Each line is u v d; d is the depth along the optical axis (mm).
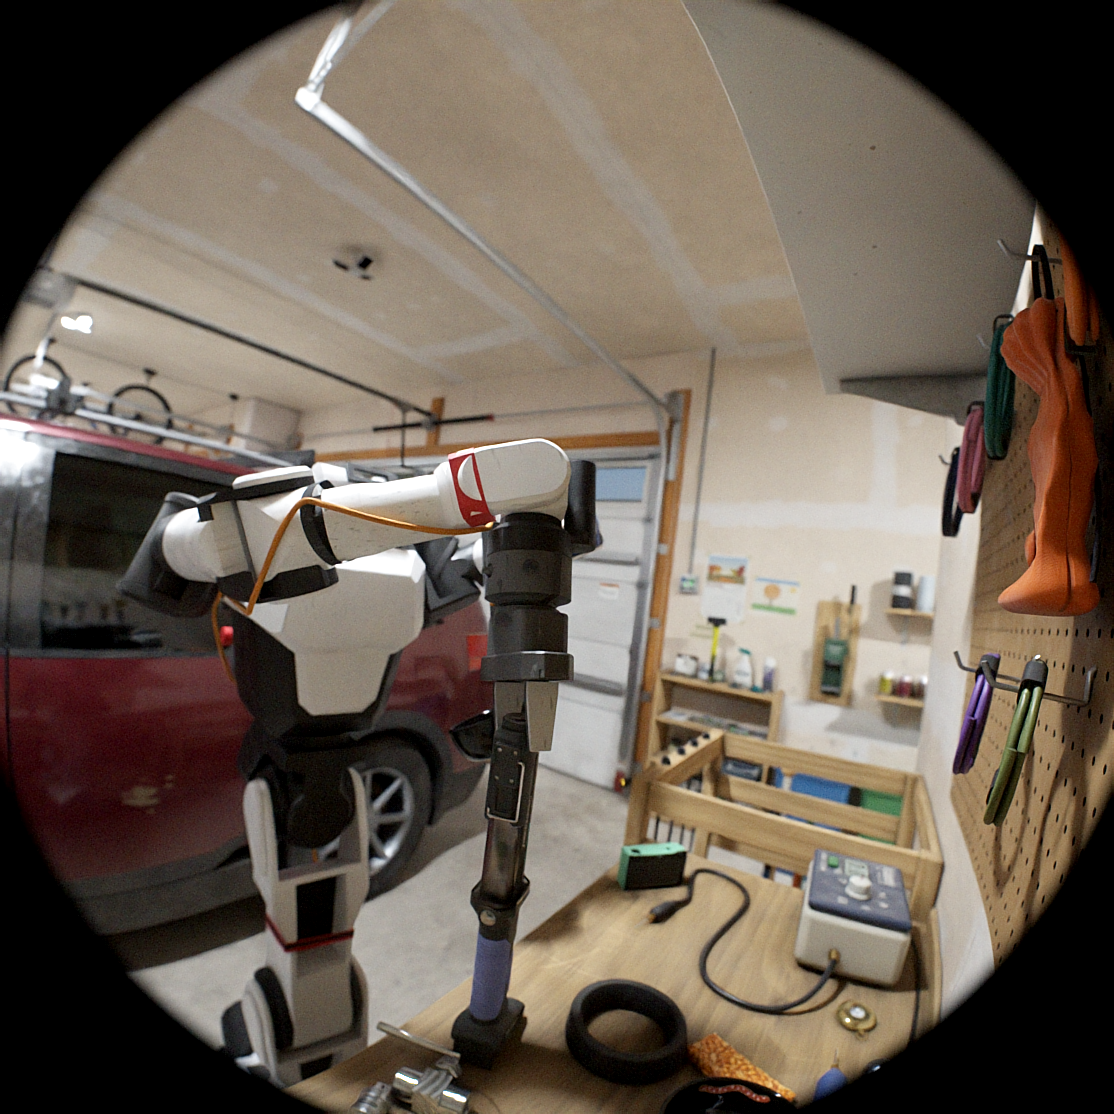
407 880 2175
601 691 3679
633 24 1403
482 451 489
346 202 2459
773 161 427
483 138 1990
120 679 1234
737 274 2718
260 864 701
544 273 2964
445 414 5002
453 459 487
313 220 2619
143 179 2205
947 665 1125
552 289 3126
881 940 580
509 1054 458
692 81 1602
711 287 2880
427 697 2153
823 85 336
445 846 2526
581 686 3770
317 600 705
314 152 2106
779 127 388
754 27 298
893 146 377
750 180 2034
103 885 1158
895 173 407
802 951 624
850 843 841
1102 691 255
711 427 3550
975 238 458
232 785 1478
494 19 1428
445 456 4809
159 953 1398
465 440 4815
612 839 2833
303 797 741
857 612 2928
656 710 3243
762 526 3296
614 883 821
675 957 643
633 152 1982
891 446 2931
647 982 590
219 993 1317
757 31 301
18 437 1130
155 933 1489
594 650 3747
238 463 2288
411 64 1631
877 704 2830
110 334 4298
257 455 1821
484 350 4123
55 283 2329
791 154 415
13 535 1095
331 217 2588
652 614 3593
